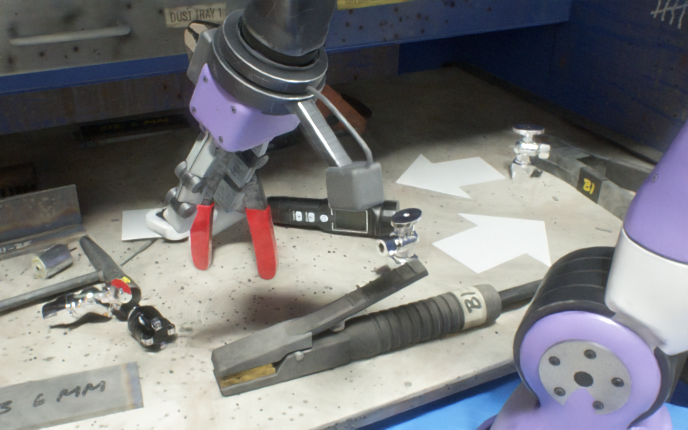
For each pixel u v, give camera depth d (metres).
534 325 0.355
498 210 0.837
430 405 0.618
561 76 1.096
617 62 0.993
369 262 0.737
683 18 0.887
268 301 0.677
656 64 0.936
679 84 0.911
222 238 0.777
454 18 0.960
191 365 0.597
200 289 0.693
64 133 1.028
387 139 1.018
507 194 0.873
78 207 0.777
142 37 0.788
